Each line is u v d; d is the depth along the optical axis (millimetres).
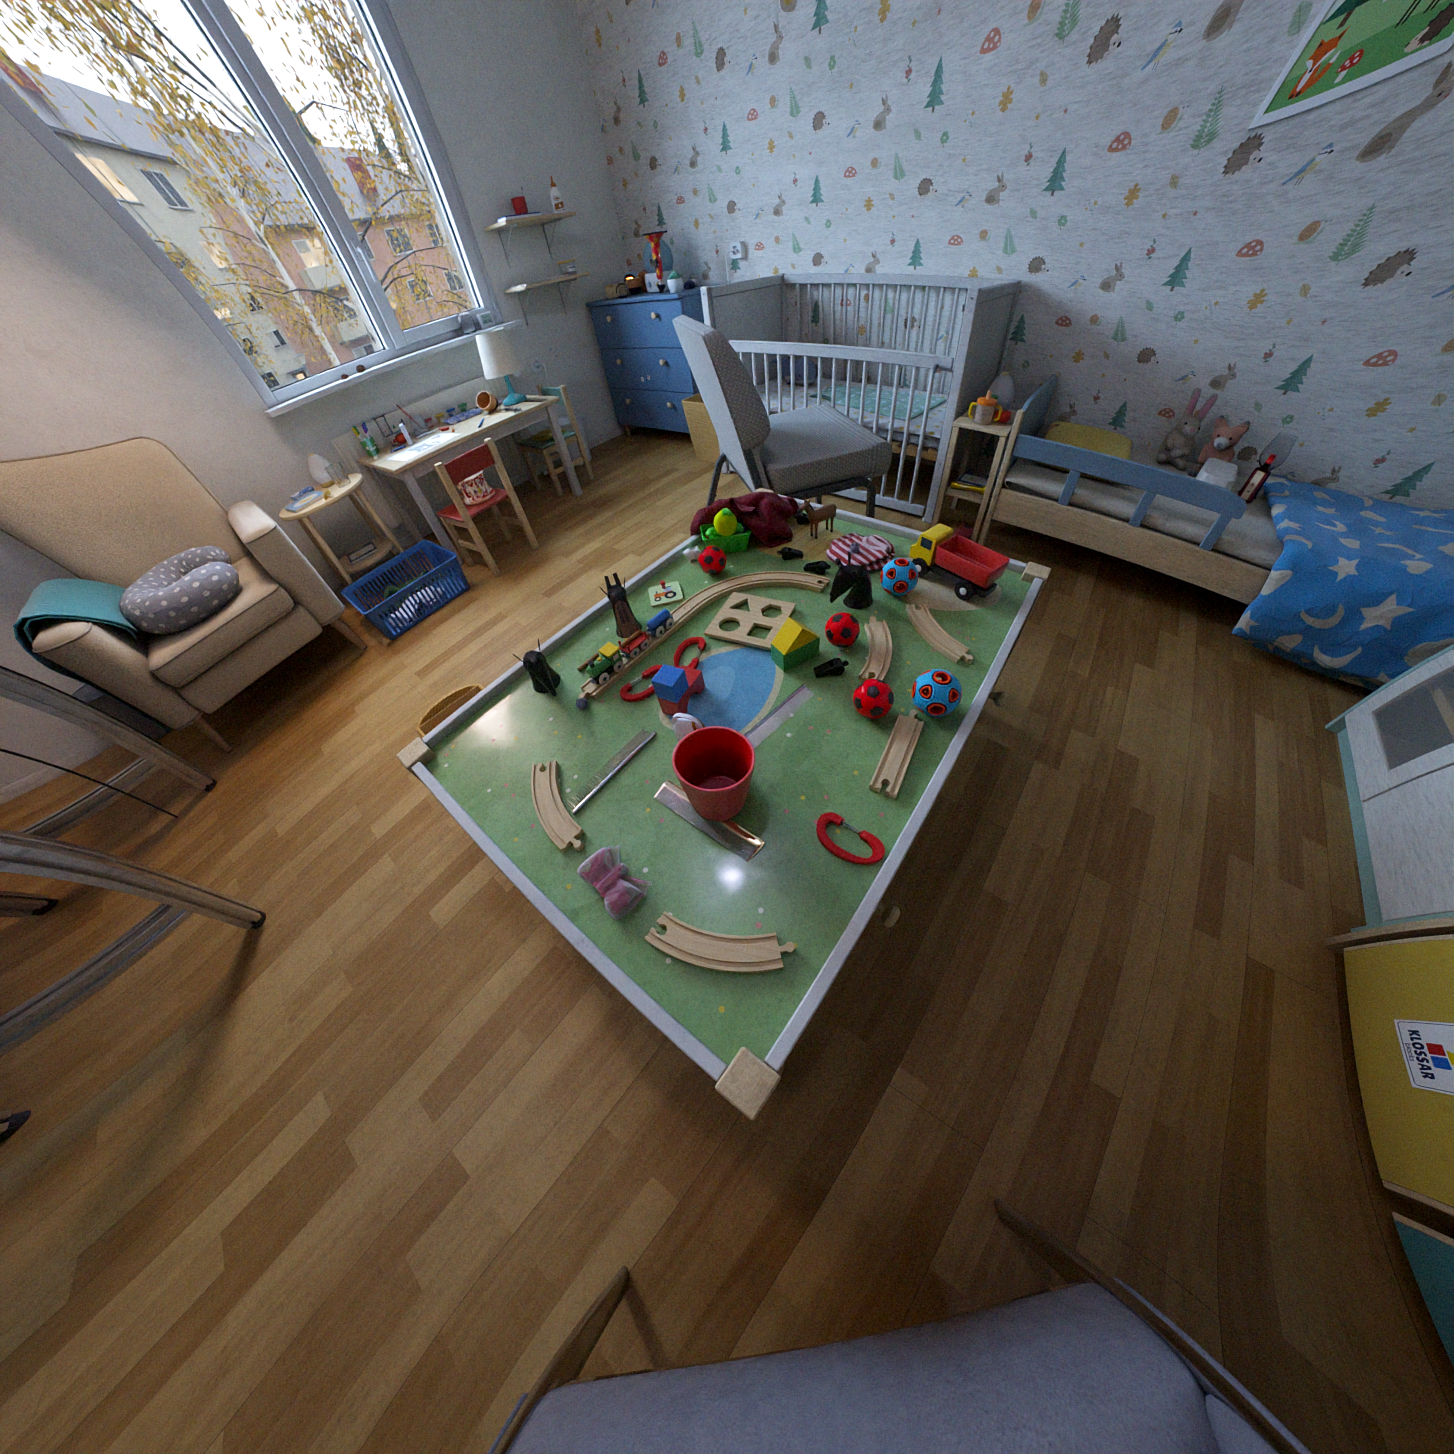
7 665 1267
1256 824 963
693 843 597
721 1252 613
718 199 1927
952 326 1787
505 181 1762
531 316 2217
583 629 906
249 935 989
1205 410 1391
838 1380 320
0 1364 589
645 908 548
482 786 682
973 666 755
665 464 2603
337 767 1332
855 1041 803
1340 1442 462
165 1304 593
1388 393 1151
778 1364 349
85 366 1165
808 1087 762
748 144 1681
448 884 1061
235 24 1146
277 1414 523
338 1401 522
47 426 1159
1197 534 1250
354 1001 888
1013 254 1496
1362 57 928
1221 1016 734
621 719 744
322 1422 515
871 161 1514
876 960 890
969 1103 718
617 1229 638
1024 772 1128
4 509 1083
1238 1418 258
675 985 490
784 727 706
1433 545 1055
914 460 2373
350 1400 522
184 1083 776
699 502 2226
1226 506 1139
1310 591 1084
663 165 1922
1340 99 960
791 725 708
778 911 533
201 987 905
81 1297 610
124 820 1264
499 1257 611
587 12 1630
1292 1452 242
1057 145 1213
